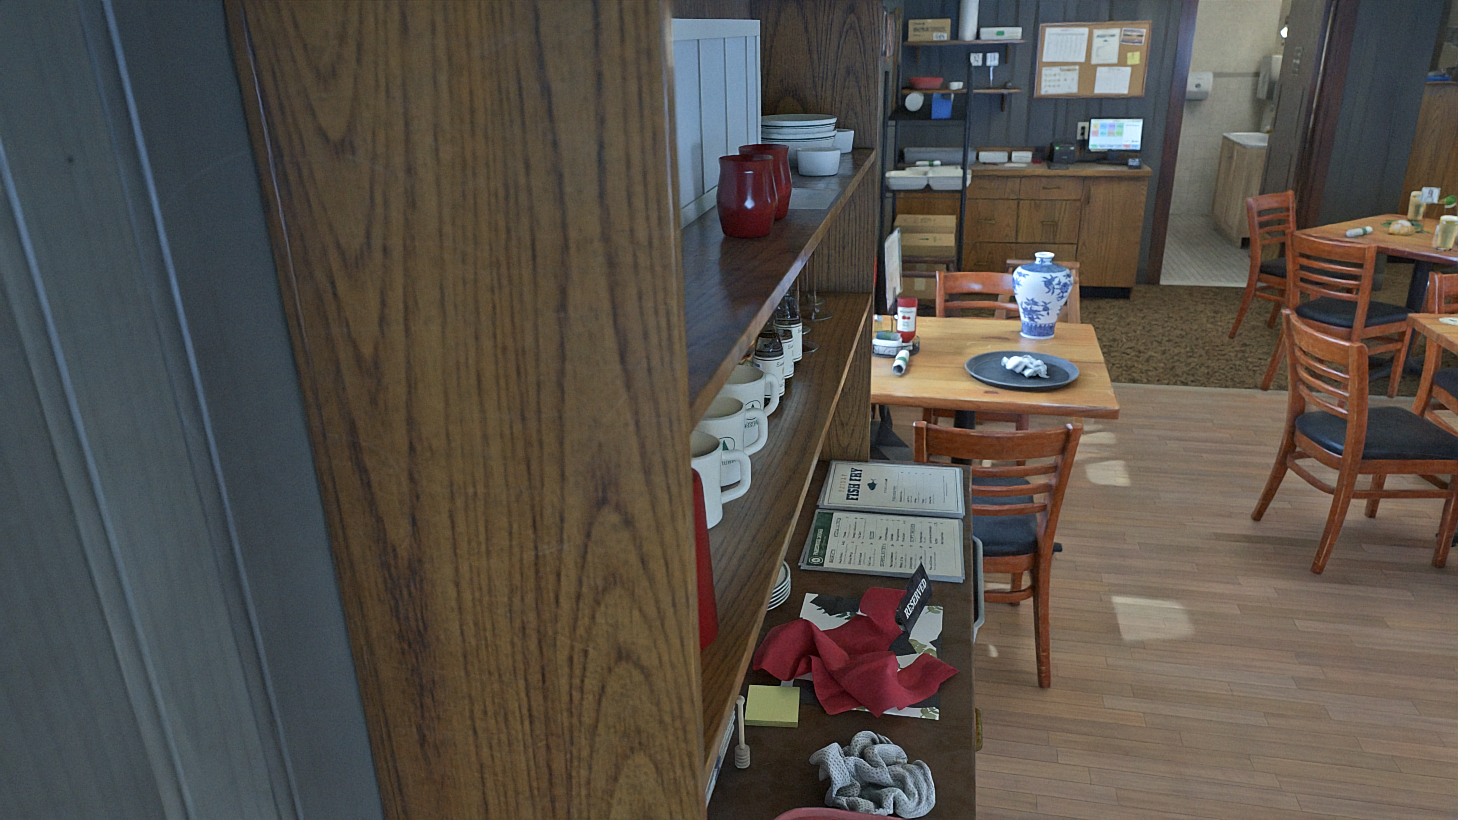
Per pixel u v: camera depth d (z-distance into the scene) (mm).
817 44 1931
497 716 736
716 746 789
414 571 703
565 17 538
